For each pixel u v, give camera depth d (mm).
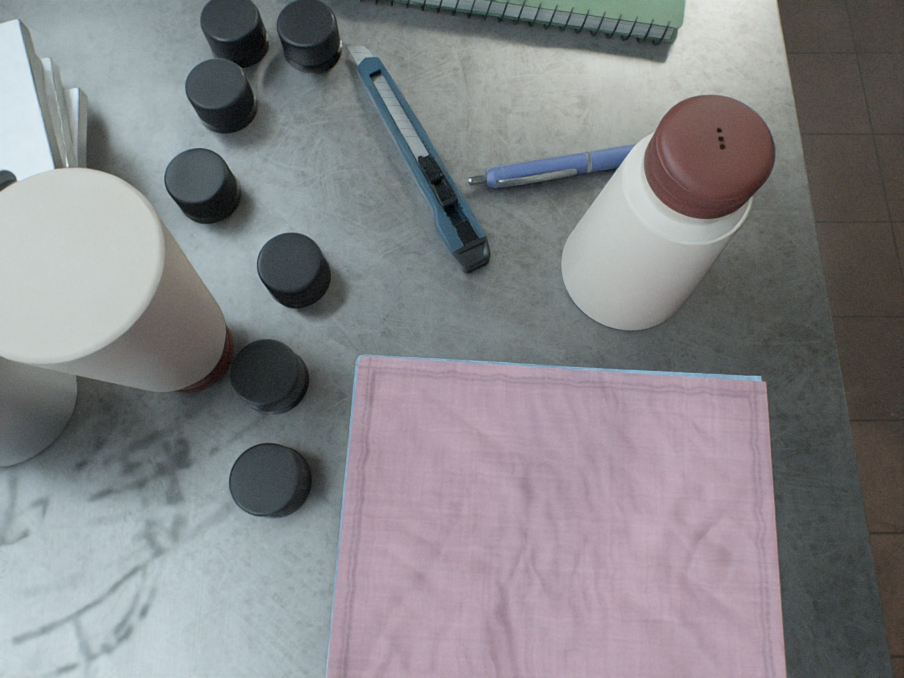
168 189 296
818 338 302
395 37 342
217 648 264
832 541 278
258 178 320
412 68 337
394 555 272
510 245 312
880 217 1312
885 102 1383
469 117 330
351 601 266
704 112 206
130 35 340
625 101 334
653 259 239
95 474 281
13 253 190
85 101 318
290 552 274
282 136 326
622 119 331
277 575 271
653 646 264
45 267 189
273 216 314
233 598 269
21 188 195
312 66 331
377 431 285
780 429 290
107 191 195
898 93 1389
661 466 283
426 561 272
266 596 269
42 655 262
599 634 265
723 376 295
